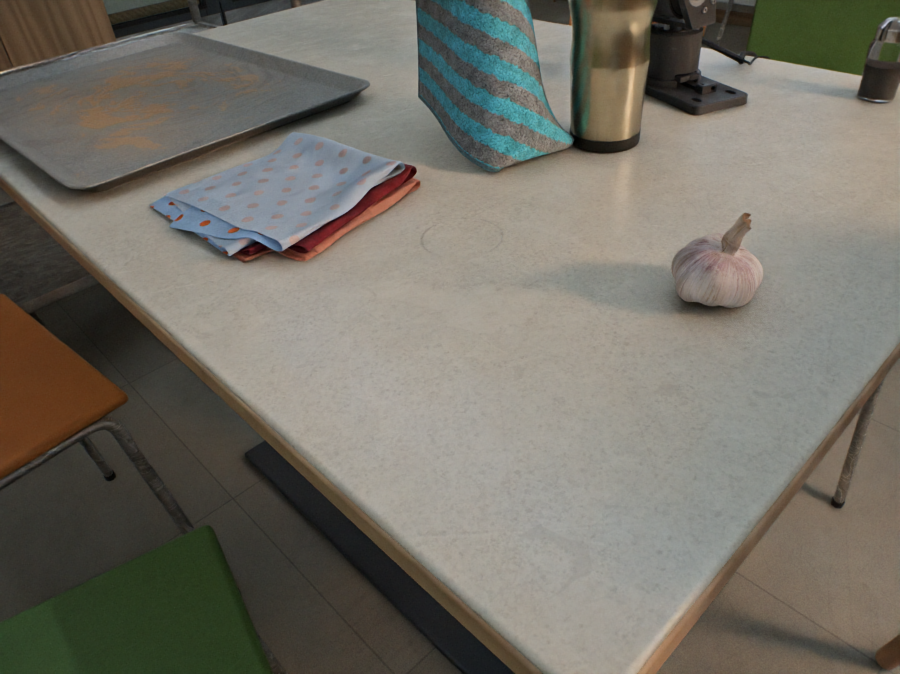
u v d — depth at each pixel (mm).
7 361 920
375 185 596
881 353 403
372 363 426
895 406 1378
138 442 1437
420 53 686
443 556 312
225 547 1211
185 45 1094
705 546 307
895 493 1208
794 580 1088
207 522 1258
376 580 1120
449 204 593
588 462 351
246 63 980
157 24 3688
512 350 428
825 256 490
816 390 382
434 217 575
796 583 1084
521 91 604
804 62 1231
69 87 949
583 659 270
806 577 1091
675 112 733
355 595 1120
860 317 431
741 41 3496
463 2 589
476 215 573
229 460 1379
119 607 611
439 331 448
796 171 603
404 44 1027
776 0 1218
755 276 430
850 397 376
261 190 611
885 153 622
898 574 1083
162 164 683
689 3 700
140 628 593
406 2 1267
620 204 573
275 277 515
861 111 706
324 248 541
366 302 481
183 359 466
